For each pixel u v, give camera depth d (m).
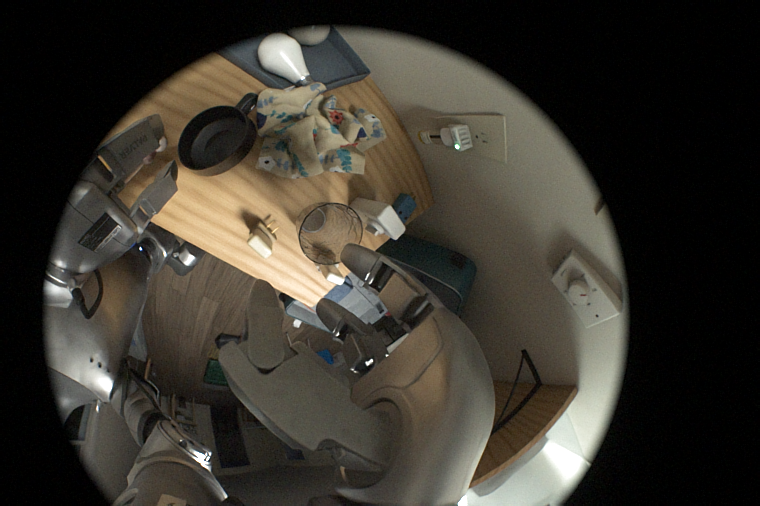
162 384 1.383
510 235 0.104
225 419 4.749
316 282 0.335
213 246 0.177
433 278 0.322
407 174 0.184
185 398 2.088
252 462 2.490
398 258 0.404
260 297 0.055
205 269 0.826
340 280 0.261
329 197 0.200
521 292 0.142
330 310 0.128
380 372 0.068
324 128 0.065
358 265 0.098
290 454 3.312
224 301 1.116
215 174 0.083
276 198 0.171
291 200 0.183
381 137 0.096
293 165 0.124
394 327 2.198
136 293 0.085
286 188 0.164
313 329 1.955
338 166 0.132
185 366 1.416
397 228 0.185
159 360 1.055
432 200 0.243
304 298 0.357
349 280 0.816
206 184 0.094
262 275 0.267
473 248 0.246
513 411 0.141
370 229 0.206
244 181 0.125
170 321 0.890
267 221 0.195
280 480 1.638
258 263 0.244
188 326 1.064
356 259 0.098
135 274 0.079
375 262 0.092
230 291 1.080
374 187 0.202
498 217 0.107
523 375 0.186
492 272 0.224
